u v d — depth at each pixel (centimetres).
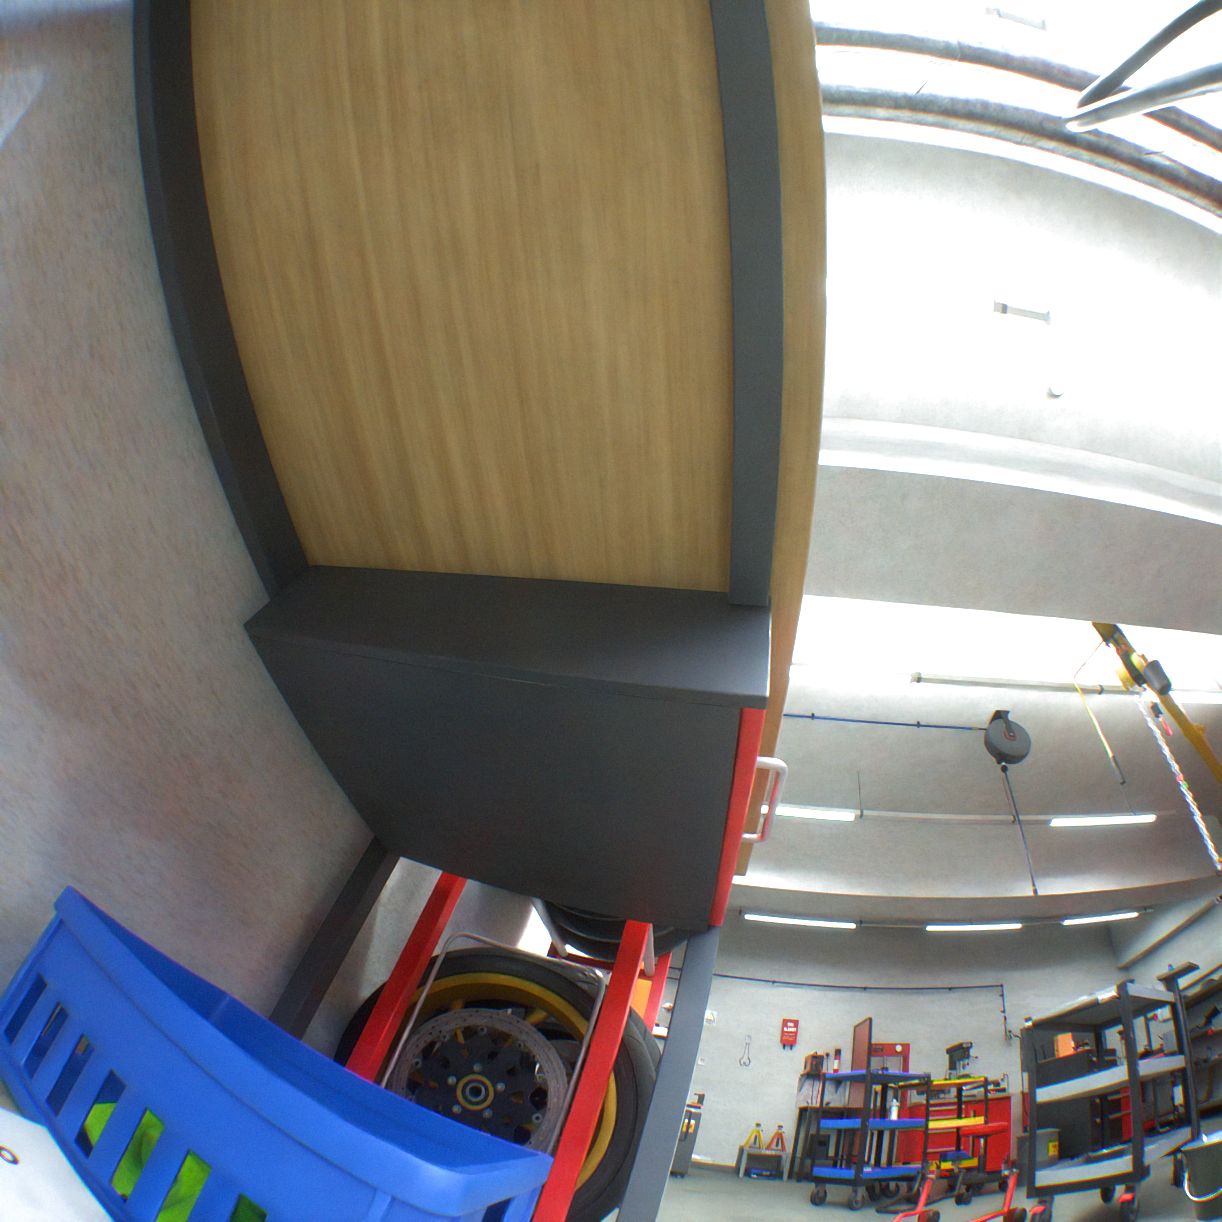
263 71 26.3
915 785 366.5
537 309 37.7
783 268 31.3
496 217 33.7
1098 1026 118.4
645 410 40.6
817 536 199.4
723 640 42.7
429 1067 63.5
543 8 22.3
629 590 50.1
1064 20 76.5
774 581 46.5
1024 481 163.9
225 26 22.4
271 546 55.6
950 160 146.7
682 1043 52.7
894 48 82.3
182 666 49.8
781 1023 444.3
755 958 514.5
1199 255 113.1
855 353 215.0
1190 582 148.3
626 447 42.9
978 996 409.6
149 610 45.1
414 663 45.7
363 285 39.1
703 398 38.8
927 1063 365.2
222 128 30.1
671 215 31.1
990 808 361.1
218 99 28.0
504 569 54.0
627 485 45.0
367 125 29.8
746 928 548.0
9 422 26.0
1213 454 162.2
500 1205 24.2
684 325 35.8
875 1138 312.8
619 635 44.5
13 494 27.9
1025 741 279.3
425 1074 62.4
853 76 120.9
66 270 27.0
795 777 394.0
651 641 43.5
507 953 83.4
